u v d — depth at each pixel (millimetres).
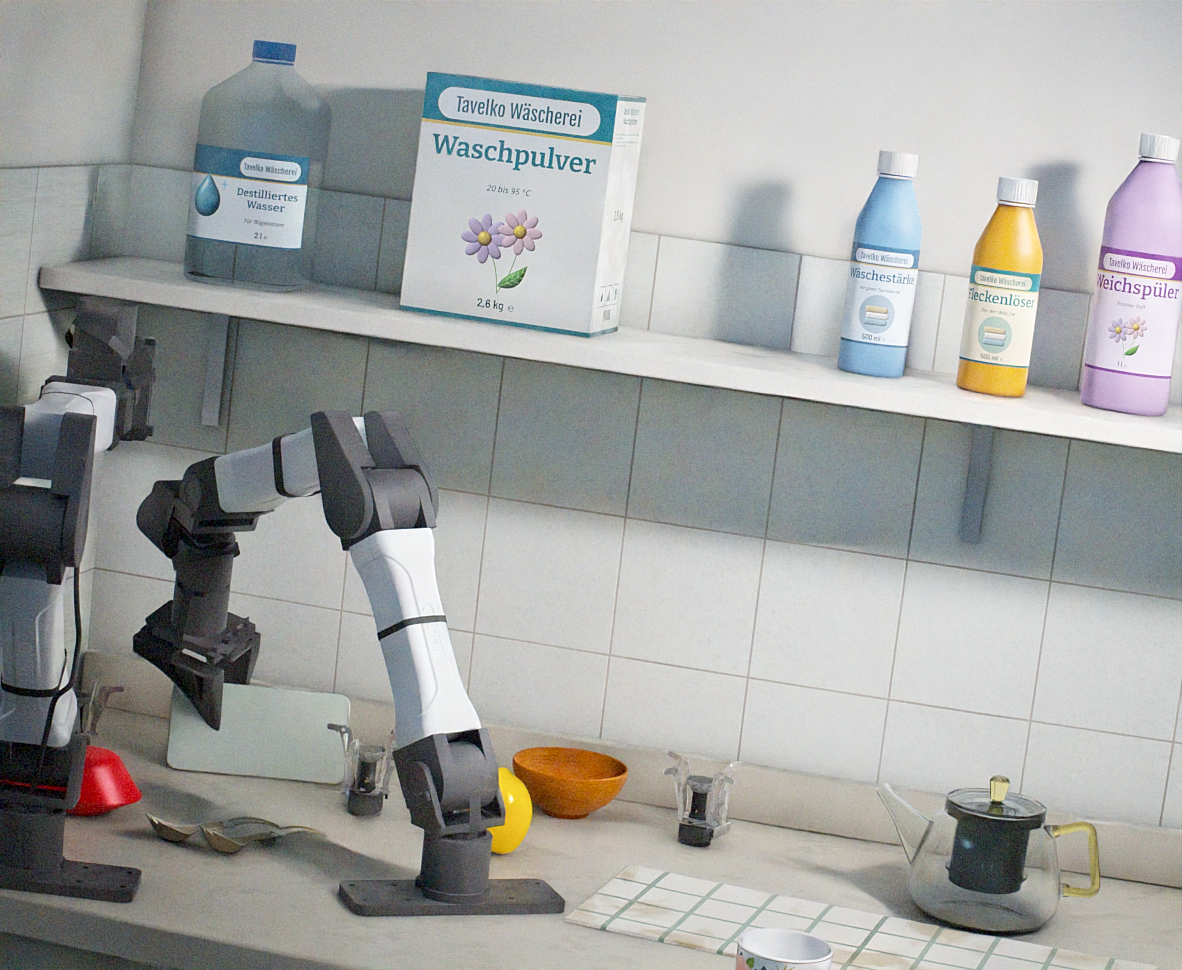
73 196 2607
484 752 2322
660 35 2683
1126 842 2670
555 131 2525
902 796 2692
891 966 2304
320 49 2725
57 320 2611
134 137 2757
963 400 2448
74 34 2568
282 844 2411
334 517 2358
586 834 2589
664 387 2707
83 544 2077
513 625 2746
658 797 2722
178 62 2744
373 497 2340
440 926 2250
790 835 2685
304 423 2754
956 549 2687
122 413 2277
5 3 2398
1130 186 2498
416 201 2554
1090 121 2642
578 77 2697
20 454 2072
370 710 2749
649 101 2690
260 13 2729
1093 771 2690
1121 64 2634
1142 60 2631
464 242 2549
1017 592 2683
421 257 2558
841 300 2678
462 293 2553
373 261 2730
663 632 2729
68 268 2547
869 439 2687
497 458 2733
